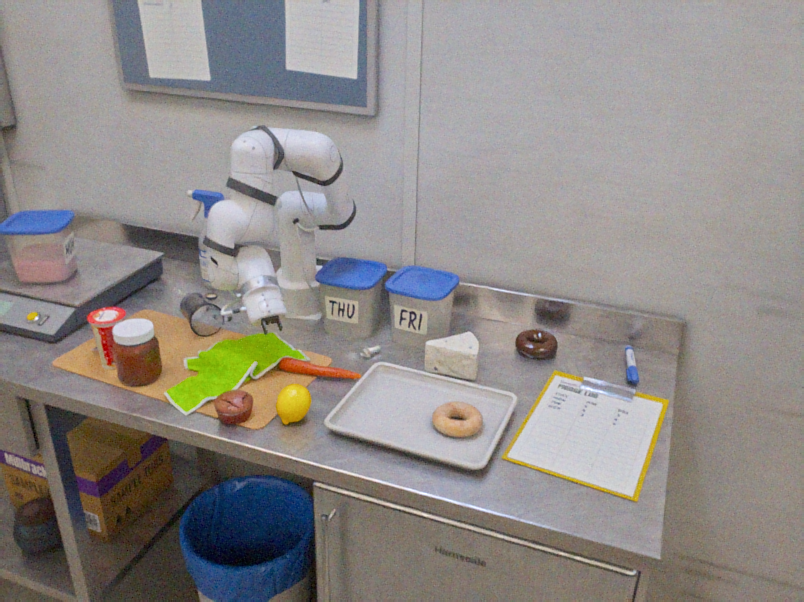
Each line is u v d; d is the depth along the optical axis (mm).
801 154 1348
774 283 1460
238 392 1318
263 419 1325
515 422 1341
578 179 1513
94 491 1826
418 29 1501
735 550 1745
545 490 1177
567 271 1605
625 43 1376
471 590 1234
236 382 1414
